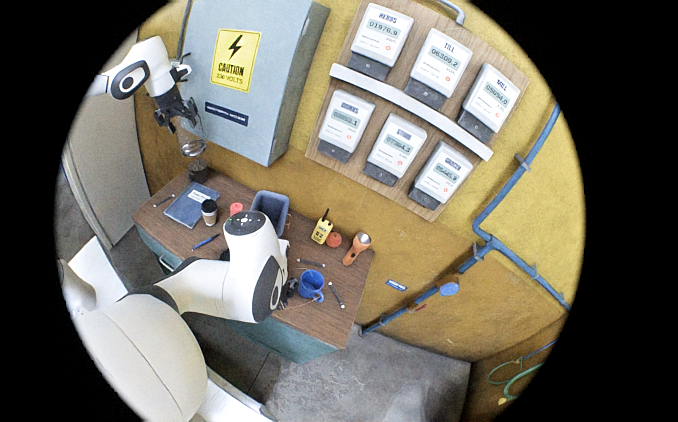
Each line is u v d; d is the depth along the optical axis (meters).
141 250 1.400
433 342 1.430
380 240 0.975
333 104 0.606
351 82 0.561
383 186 0.785
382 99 0.592
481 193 0.656
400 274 1.068
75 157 0.646
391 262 1.037
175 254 0.744
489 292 0.917
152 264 1.374
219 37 0.475
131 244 1.390
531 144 0.459
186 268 0.318
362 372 1.342
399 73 0.520
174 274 0.295
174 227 0.796
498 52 0.333
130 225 1.421
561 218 0.514
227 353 1.192
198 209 0.868
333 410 1.109
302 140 0.800
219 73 0.565
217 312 0.307
